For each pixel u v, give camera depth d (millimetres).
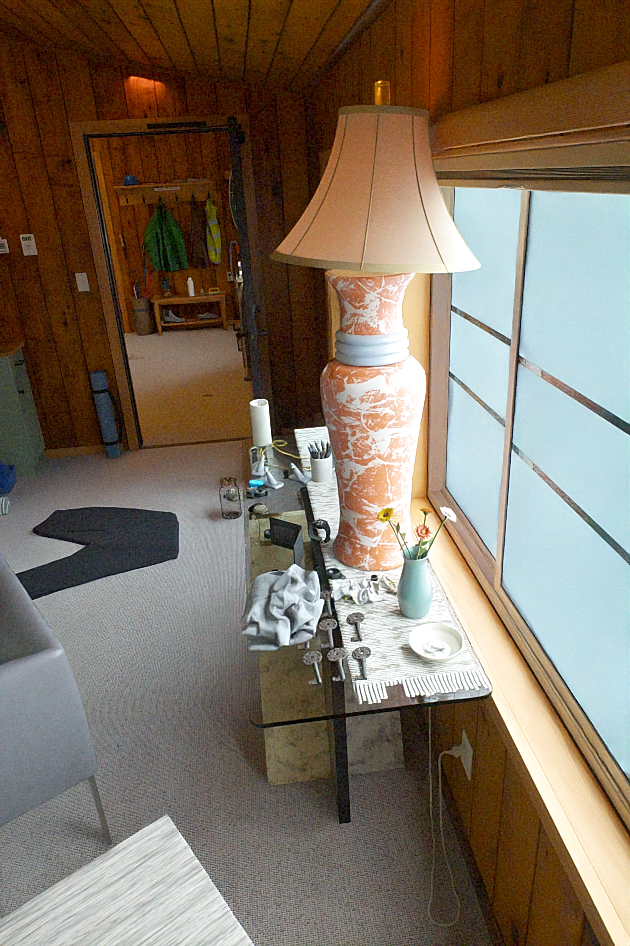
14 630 1752
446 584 1815
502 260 1560
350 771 2122
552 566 1362
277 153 4125
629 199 971
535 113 982
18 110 3868
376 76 2053
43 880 1852
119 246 8141
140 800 2075
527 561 1492
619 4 775
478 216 1689
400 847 1887
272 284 4446
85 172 4025
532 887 1364
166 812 2031
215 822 1991
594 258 1084
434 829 1933
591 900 1028
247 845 1917
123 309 8434
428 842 1897
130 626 2893
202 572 3260
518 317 1401
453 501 2148
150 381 6430
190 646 2748
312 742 2094
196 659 2672
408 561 1550
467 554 1901
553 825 1152
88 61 3815
